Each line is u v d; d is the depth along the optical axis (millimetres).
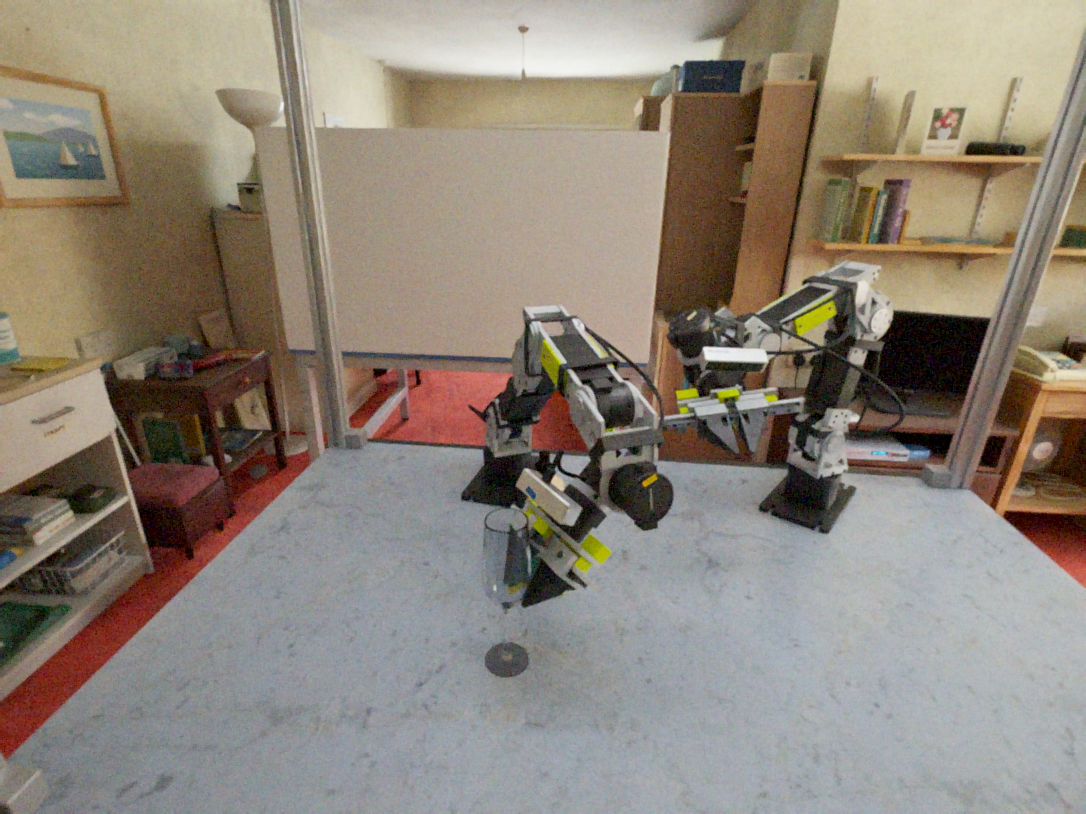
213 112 2965
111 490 2014
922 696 709
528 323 834
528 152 1850
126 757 617
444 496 1132
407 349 2133
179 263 2772
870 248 2220
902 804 585
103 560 2056
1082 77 918
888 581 913
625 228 1915
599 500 706
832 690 715
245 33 3202
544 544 726
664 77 4230
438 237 1971
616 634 797
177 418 2576
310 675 722
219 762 614
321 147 1890
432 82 6027
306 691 700
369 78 4984
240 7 3146
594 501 705
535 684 716
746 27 3426
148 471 2306
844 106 2235
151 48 2532
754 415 795
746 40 3411
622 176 1856
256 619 811
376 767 612
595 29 3849
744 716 678
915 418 2324
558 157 1849
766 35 3011
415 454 1300
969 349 2271
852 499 1148
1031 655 774
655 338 2801
